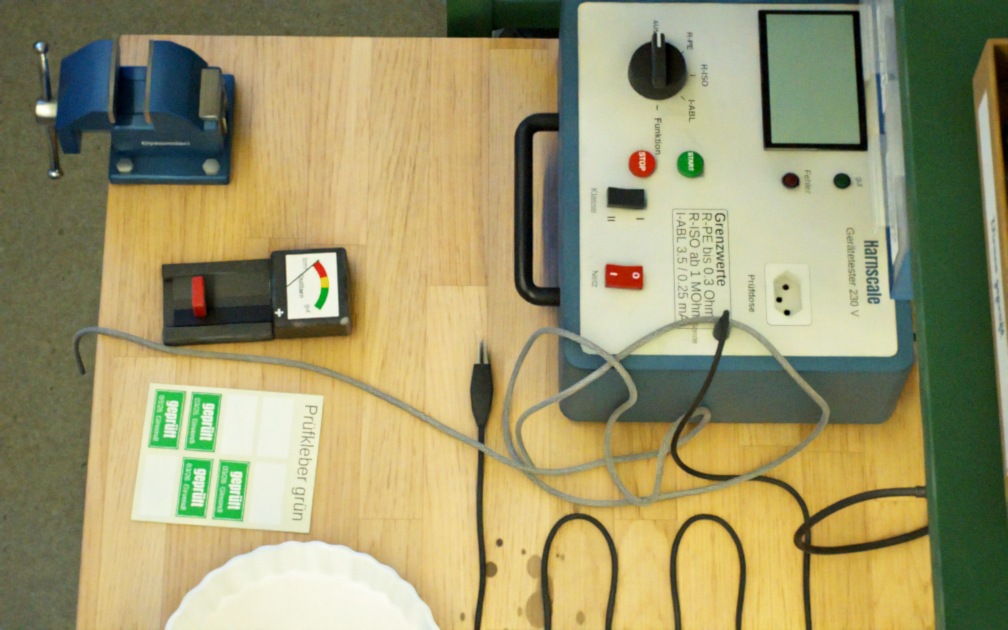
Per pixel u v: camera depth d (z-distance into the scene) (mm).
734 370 1714
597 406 1773
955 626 1093
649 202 1764
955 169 1182
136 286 1852
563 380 1750
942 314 1152
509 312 1847
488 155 1898
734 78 1804
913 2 1218
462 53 1933
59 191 2884
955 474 1121
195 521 1779
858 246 1752
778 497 1792
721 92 1800
